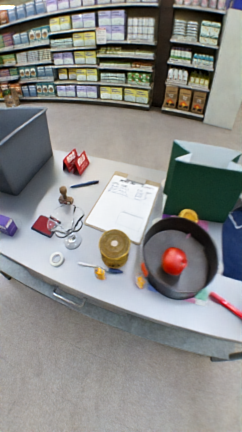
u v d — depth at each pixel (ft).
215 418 2.509
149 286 1.639
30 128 2.331
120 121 10.715
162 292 1.551
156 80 11.294
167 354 3.390
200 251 1.850
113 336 3.658
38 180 2.647
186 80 9.877
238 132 10.430
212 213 2.024
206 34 7.898
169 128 10.175
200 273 1.690
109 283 1.665
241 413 2.487
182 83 10.044
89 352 3.433
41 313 3.922
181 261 1.537
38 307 4.009
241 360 3.150
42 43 10.711
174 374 3.125
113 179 2.620
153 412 2.691
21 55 11.679
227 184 1.696
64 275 1.708
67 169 2.811
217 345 2.760
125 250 1.659
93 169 2.800
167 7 8.087
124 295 1.591
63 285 1.679
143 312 1.491
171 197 1.989
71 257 1.837
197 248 1.875
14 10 9.411
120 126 10.232
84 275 1.714
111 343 3.562
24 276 3.636
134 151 8.415
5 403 2.634
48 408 2.685
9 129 3.014
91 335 3.663
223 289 1.589
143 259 1.649
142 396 2.888
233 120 10.037
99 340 3.599
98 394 2.913
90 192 2.464
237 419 2.430
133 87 11.573
